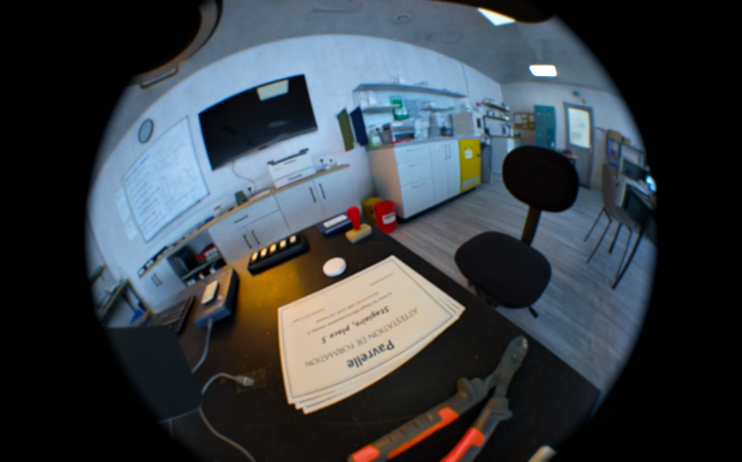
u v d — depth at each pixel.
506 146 2.516
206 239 1.287
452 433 0.056
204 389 0.079
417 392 0.100
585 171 1.558
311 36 0.931
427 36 1.153
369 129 1.756
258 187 1.444
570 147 1.728
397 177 1.569
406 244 1.539
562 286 0.617
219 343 0.158
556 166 0.314
